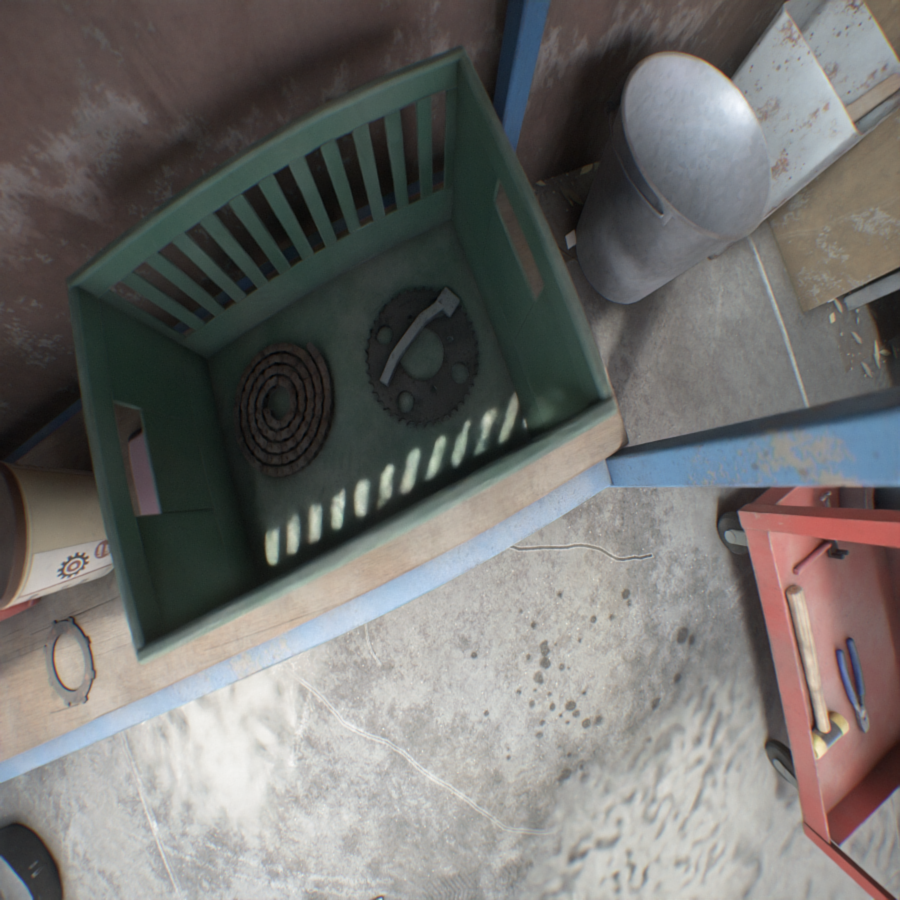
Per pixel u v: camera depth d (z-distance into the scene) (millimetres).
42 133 206
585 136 542
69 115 209
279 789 560
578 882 548
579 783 561
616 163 400
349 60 297
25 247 262
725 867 547
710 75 373
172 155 285
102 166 254
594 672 573
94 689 394
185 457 322
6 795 549
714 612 577
